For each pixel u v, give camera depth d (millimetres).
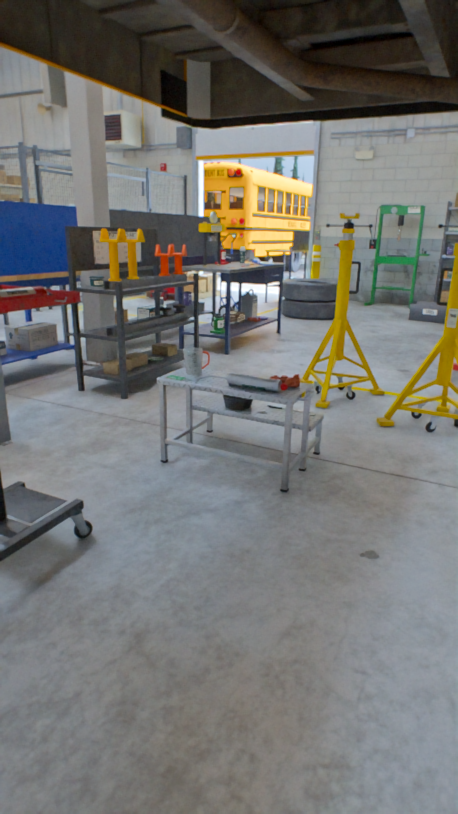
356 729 1378
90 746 1318
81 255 3972
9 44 2199
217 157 10828
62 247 4469
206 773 1258
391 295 10127
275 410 3088
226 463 2953
